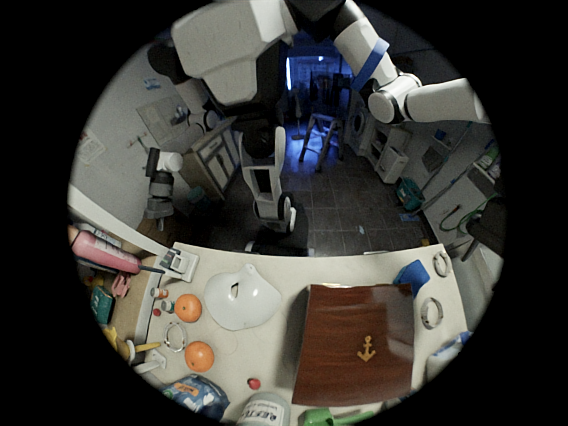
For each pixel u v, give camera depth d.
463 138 0.431
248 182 0.480
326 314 0.126
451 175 0.660
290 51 2.552
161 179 0.268
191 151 0.924
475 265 0.118
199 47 0.092
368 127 1.568
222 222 1.369
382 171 1.539
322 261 0.265
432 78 0.463
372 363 0.073
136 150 0.580
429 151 0.862
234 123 0.303
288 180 1.719
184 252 0.278
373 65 0.119
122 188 0.510
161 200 0.288
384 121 0.195
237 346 0.159
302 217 1.131
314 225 1.259
